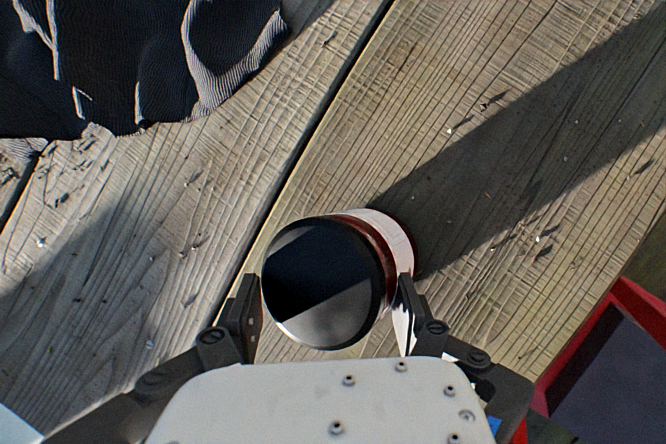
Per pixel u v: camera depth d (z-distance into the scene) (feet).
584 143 0.721
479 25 0.745
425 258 0.792
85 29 0.810
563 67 0.720
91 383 1.000
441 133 0.772
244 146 0.860
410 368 0.410
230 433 0.295
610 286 0.728
